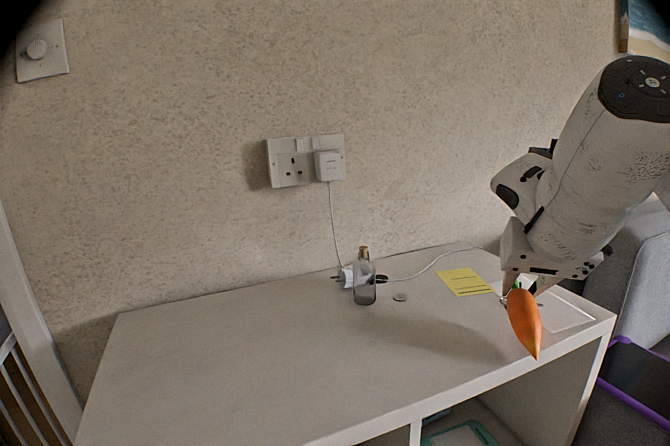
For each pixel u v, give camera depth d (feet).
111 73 1.612
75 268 1.848
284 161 2.007
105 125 1.683
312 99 2.047
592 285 2.491
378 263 2.448
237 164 2.012
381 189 2.428
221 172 1.993
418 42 2.167
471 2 2.201
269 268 2.309
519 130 2.724
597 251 1.034
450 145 2.522
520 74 2.547
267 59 1.879
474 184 2.729
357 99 2.149
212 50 1.759
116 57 1.596
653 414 1.623
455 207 2.733
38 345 1.839
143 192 1.867
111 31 1.544
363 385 1.359
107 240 1.872
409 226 2.626
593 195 0.823
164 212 1.945
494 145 2.676
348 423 1.190
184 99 1.791
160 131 1.799
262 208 2.156
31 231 1.694
